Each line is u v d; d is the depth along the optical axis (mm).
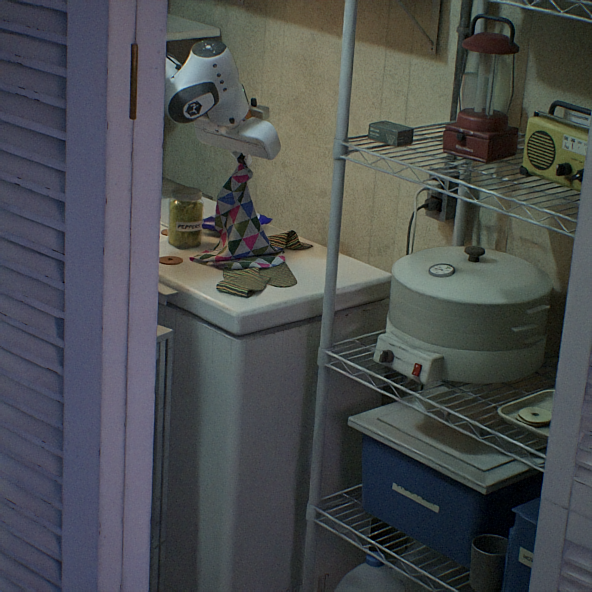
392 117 3416
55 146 1251
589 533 2234
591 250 2124
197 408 3251
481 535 2967
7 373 1353
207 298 3151
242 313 3086
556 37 3025
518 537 2803
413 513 3096
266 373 3182
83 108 1199
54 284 1279
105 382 1263
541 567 2308
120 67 1179
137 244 1245
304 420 3305
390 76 3397
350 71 2906
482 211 3262
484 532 2980
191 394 3258
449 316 2914
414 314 2958
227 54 3060
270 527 3336
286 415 3262
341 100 2924
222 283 3185
